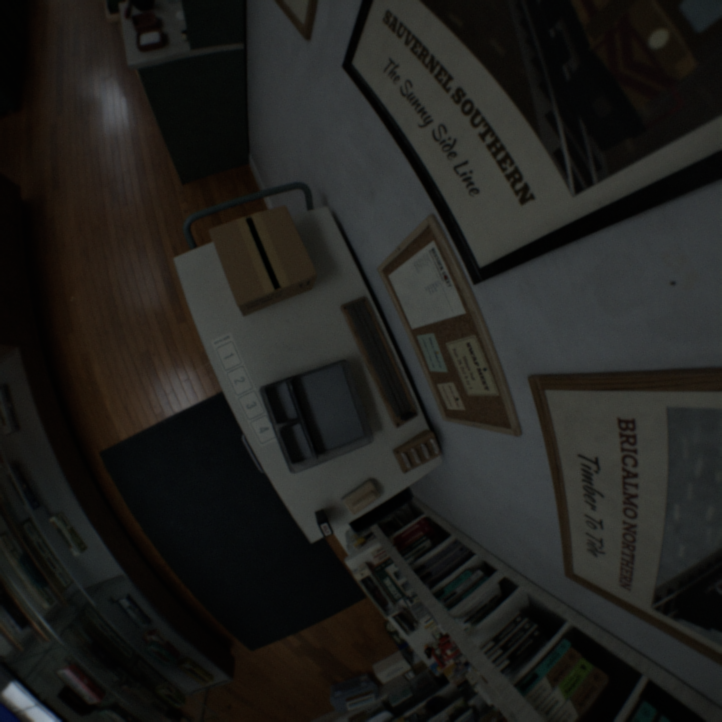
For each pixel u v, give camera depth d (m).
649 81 0.095
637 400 0.232
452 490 0.882
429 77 0.268
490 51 0.183
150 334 1.253
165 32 0.544
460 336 0.513
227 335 0.621
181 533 1.205
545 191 0.241
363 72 0.355
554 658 0.354
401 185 0.464
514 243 0.318
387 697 1.359
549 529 0.465
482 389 0.515
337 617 1.441
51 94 0.917
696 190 0.110
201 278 0.606
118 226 1.190
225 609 1.214
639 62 0.091
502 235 0.329
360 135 0.480
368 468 0.710
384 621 1.544
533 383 0.379
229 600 1.234
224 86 0.832
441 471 0.903
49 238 1.013
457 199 0.365
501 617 0.571
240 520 1.328
